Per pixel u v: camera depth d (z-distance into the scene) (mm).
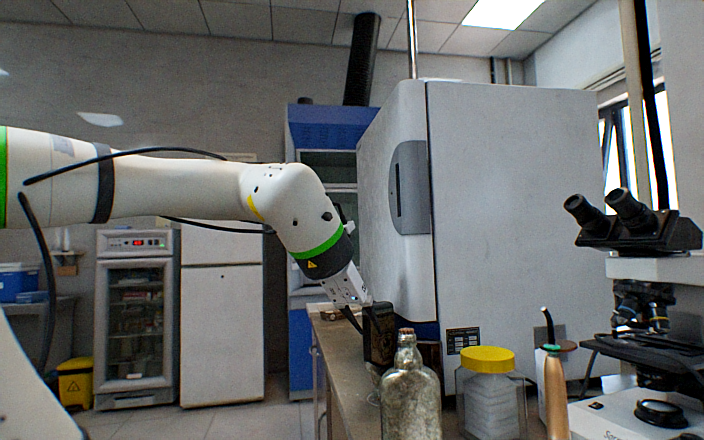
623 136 3221
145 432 2410
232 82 3657
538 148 798
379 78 3972
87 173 461
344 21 3491
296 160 2959
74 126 3341
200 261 2775
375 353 745
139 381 2754
